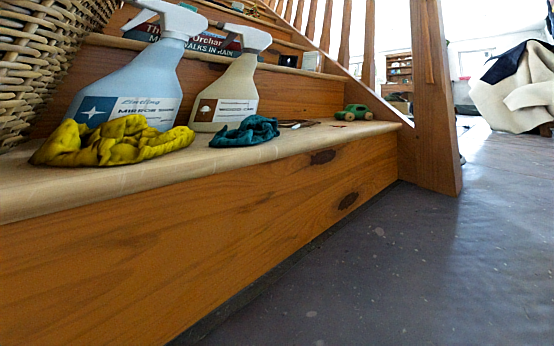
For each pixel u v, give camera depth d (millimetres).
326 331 169
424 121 499
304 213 274
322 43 925
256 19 902
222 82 337
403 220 330
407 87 4443
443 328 174
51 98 232
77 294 130
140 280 151
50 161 147
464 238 291
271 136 261
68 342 125
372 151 434
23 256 118
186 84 353
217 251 191
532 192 455
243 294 201
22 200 112
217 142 219
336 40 4705
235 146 230
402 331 171
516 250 270
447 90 508
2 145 159
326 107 627
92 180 133
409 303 195
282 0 1398
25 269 118
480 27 3644
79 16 194
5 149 158
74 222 133
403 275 226
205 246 185
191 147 218
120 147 160
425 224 322
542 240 293
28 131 210
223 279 192
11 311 113
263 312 182
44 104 211
